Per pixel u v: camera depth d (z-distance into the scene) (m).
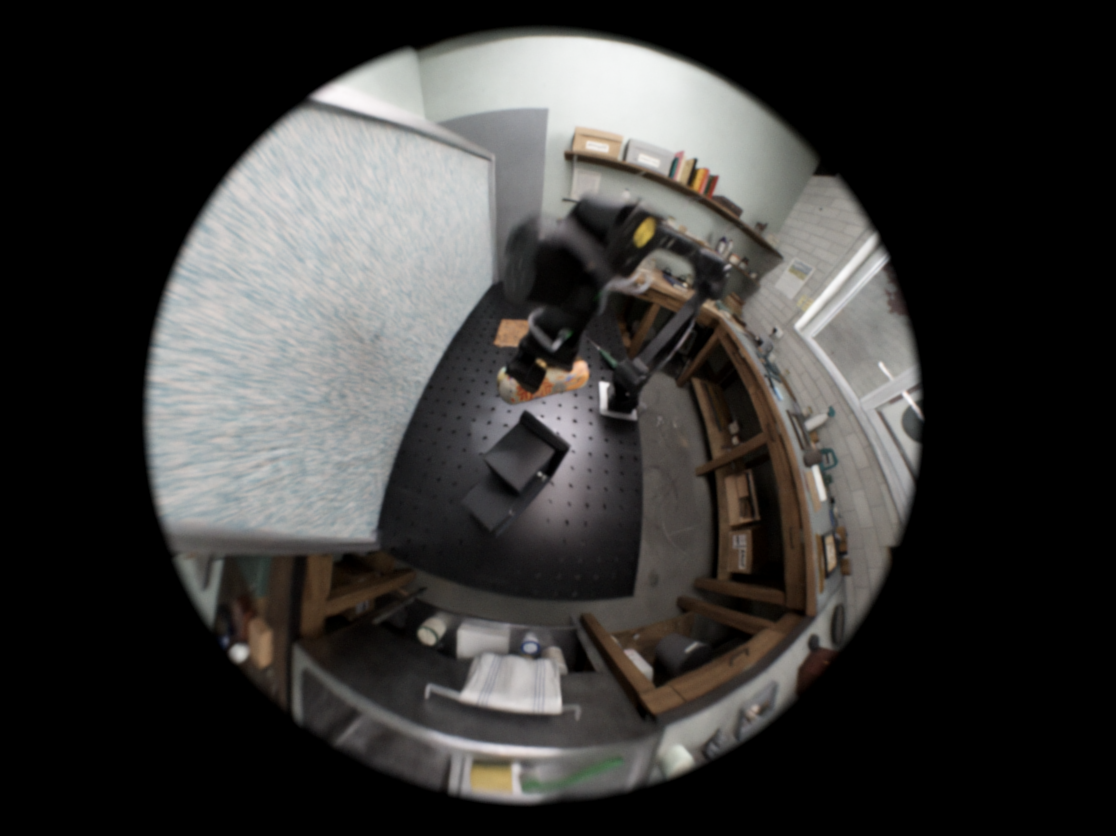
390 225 0.245
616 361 0.770
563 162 0.643
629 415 0.627
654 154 0.353
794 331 0.553
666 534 1.022
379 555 0.720
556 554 0.423
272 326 0.101
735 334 0.847
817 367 0.395
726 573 0.644
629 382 0.489
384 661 0.156
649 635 0.523
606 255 0.120
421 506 0.460
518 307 0.939
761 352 0.775
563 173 0.732
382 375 0.426
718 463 1.006
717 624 0.516
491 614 0.757
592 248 0.116
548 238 0.106
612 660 0.318
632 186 0.699
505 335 0.797
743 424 1.222
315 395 0.221
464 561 0.398
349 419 0.326
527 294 0.145
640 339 1.474
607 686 0.185
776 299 0.653
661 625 0.548
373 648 0.180
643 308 1.749
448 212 0.415
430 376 0.687
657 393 1.638
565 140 0.469
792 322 0.552
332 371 0.257
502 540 0.437
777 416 0.525
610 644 0.421
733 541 0.730
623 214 0.095
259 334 0.083
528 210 0.956
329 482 0.259
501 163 0.599
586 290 0.169
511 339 0.787
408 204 0.251
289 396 0.161
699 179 0.367
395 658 0.186
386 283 0.334
